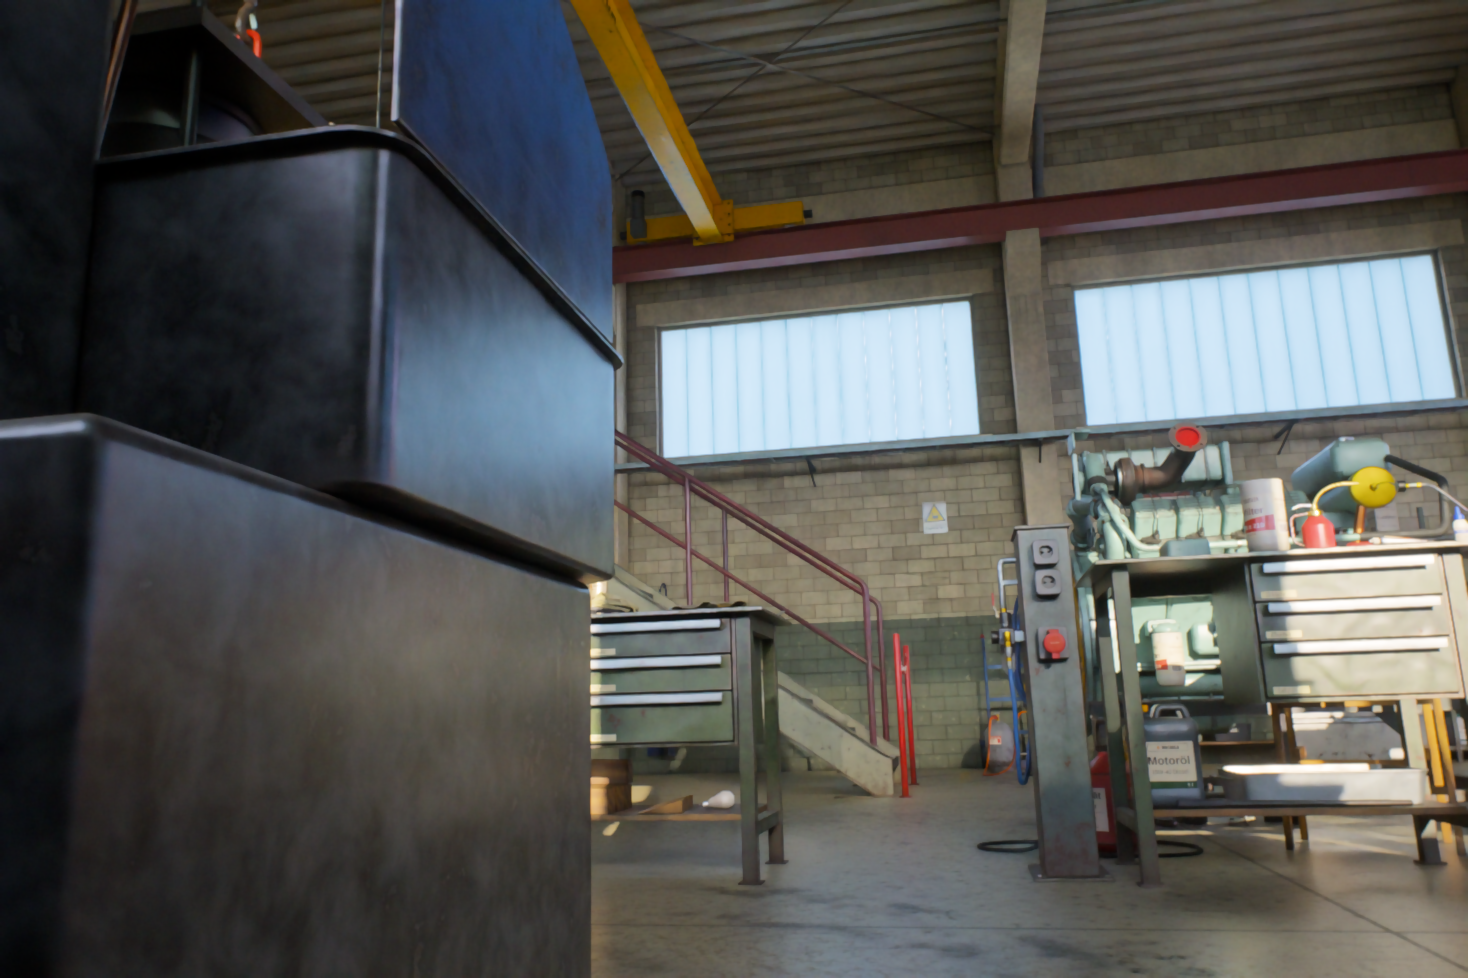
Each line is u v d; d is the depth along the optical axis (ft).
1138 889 9.516
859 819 16.714
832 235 33.949
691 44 30.032
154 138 3.002
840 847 13.191
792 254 33.756
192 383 2.115
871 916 8.587
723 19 28.999
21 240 2.031
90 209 2.211
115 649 1.447
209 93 3.084
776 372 35.549
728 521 34.529
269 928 1.721
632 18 25.380
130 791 1.455
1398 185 30.772
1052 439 31.742
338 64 30.239
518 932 2.656
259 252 2.145
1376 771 9.844
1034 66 28.654
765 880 10.662
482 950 2.456
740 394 35.649
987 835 14.042
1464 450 30.598
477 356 2.494
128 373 2.150
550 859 2.891
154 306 2.170
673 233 34.821
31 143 2.069
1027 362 32.450
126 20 2.417
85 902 1.369
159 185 2.228
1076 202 32.573
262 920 1.706
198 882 1.571
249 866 1.684
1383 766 10.772
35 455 1.439
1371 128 32.831
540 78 3.023
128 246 2.213
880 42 29.632
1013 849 12.268
